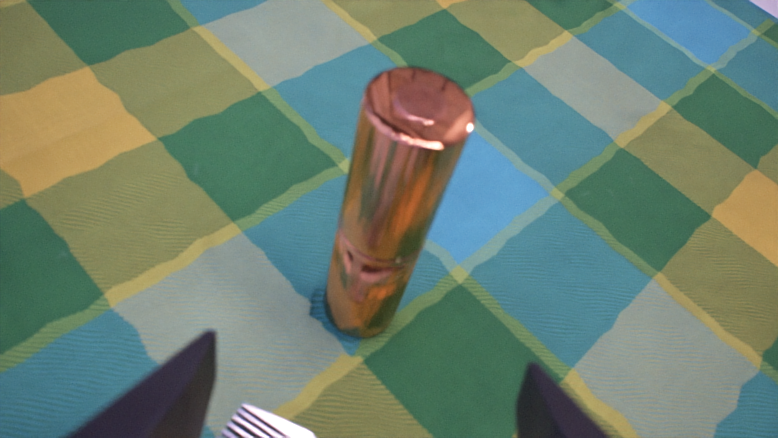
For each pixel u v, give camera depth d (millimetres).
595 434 84
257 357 156
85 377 145
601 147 229
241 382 151
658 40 280
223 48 220
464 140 108
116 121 191
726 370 182
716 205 223
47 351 147
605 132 235
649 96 254
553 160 220
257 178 189
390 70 113
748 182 234
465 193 202
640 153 232
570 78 250
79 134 185
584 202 211
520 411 102
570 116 236
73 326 151
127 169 181
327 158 199
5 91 189
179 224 174
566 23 273
